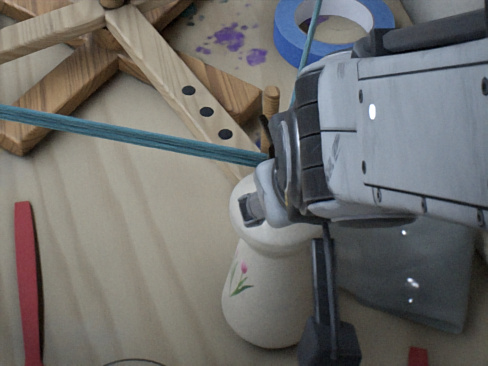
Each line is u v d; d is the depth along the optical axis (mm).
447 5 966
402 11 1067
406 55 287
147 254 826
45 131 918
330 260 478
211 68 963
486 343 764
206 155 777
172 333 770
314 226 689
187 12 1067
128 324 776
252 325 741
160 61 904
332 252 494
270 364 750
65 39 947
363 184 322
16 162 904
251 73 993
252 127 936
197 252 827
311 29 881
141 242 835
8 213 860
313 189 363
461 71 244
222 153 772
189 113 853
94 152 913
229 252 827
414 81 275
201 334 769
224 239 837
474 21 248
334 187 349
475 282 805
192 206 864
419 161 272
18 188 881
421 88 270
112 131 790
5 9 1052
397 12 1066
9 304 791
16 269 816
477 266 817
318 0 912
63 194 875
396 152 290
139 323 777
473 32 251
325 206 360
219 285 802
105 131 793
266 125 697
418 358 752
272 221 524
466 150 242
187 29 1046
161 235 840
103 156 909
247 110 927
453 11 954
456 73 247
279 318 732
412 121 277
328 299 491
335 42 1029
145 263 819
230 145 824
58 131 933
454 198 250
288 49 996
